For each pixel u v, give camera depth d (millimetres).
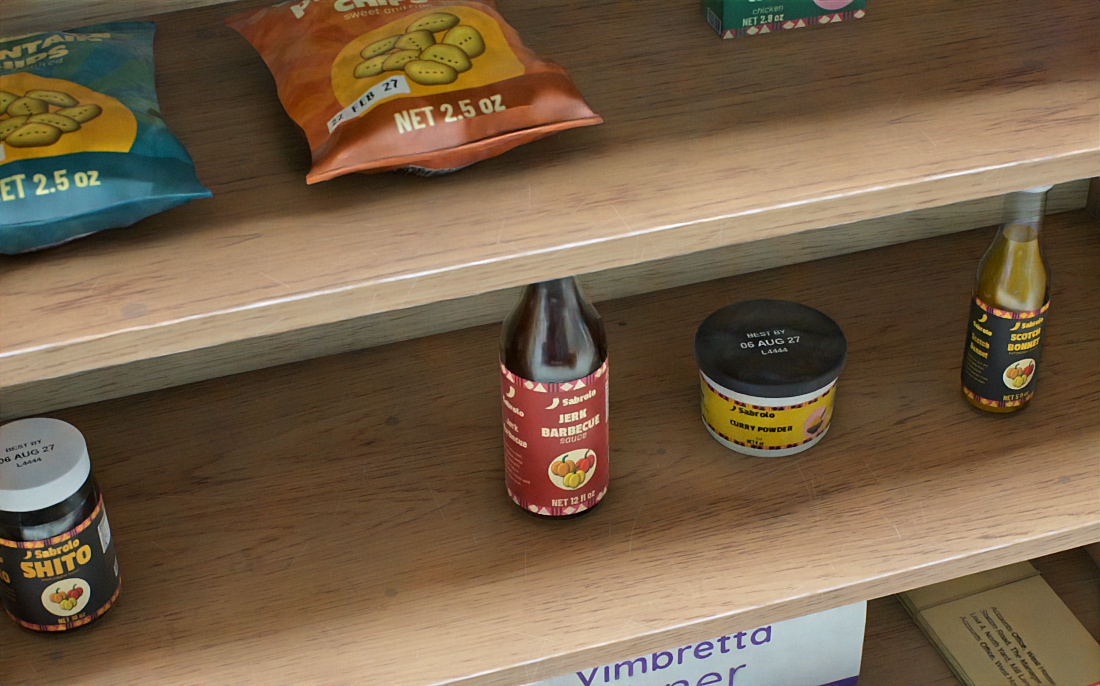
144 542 1107
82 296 837
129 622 1052
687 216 882
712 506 1125
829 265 1331
